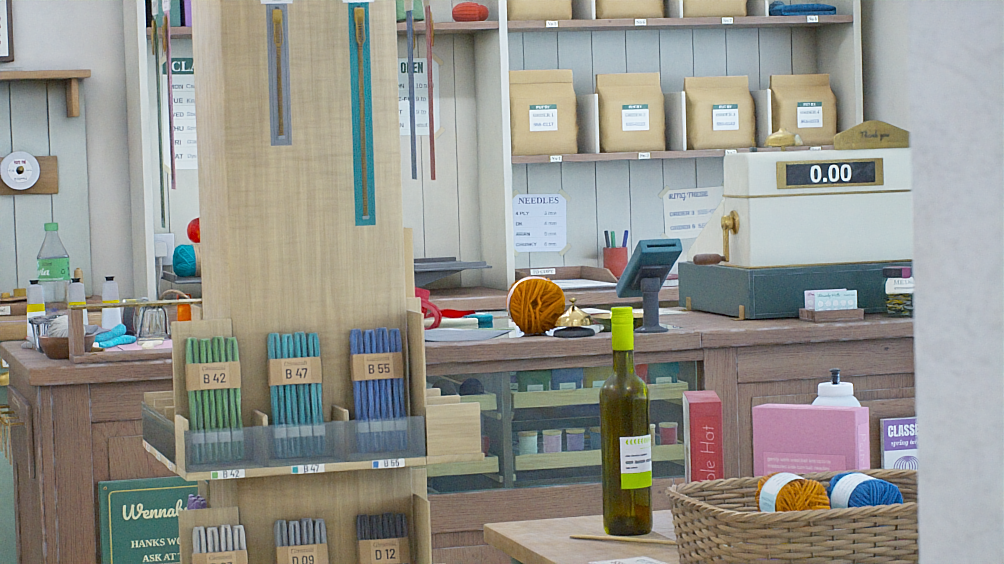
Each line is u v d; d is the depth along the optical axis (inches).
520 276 262.04
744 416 195.53
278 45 116.92
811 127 273.04
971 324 43.42
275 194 119.61
